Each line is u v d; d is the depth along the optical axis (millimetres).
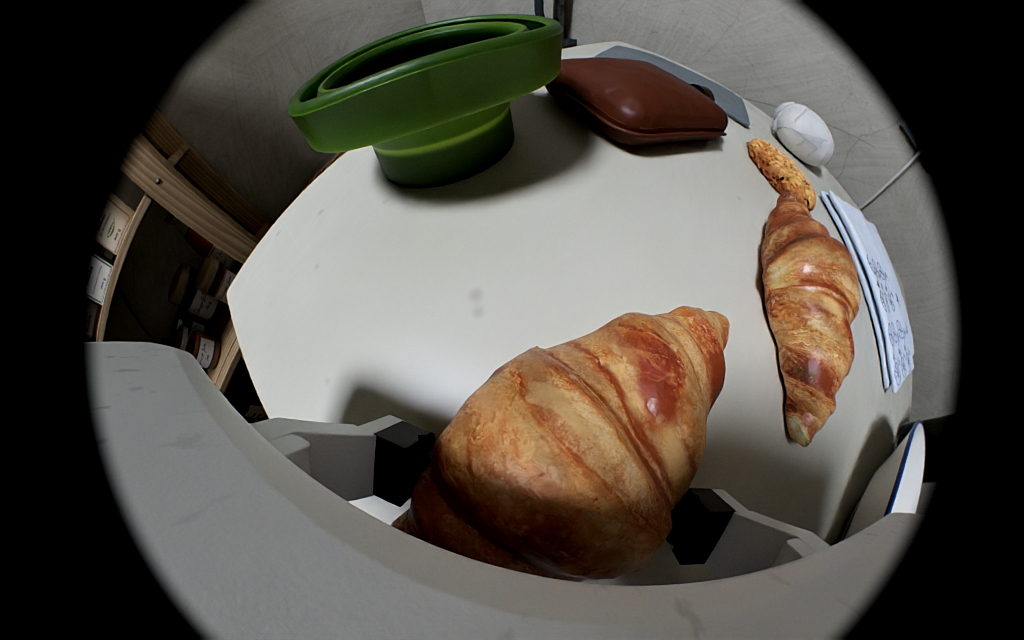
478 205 103
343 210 109
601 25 223
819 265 56
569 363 57
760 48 98
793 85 108
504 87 56
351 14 181
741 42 112
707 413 58
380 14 228
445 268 96
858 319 84
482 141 94
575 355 61
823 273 55
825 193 105
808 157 112
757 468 71
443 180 104
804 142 103
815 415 58
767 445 73
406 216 104
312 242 104
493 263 95
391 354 88
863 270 85
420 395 84
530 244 97
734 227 100
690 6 107
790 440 72
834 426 70
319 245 103
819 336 58
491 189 106
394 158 90
